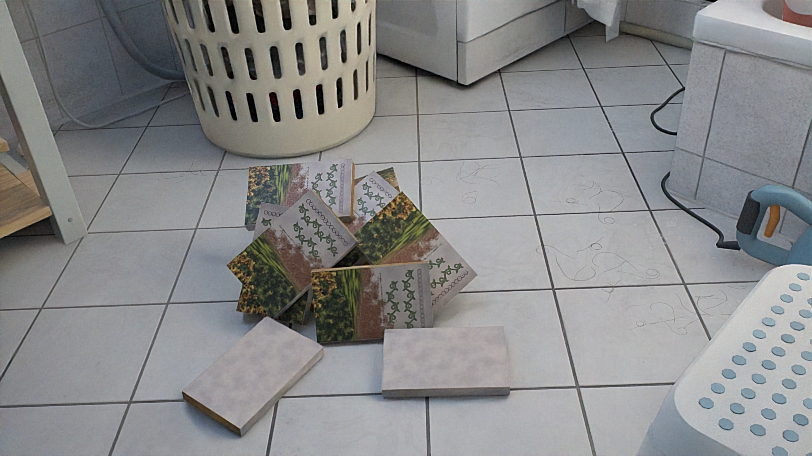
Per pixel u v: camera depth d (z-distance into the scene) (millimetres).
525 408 1003
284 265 1130
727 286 1181
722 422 717
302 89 1473
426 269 1103
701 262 1232
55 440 998
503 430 976
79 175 1558
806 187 1208
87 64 1750
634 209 1362
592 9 1779
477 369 1033
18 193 1346
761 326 820
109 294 1239
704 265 1225
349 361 1089
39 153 1257
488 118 1671
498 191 1432
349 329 1107
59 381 1084
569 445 952
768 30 1139
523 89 1781
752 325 822
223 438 987
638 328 1115
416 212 1148
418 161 1538
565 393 1021
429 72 1884
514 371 1058
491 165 1509
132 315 1193
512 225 1340
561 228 1326
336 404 1024
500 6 1728
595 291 1186
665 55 1898
